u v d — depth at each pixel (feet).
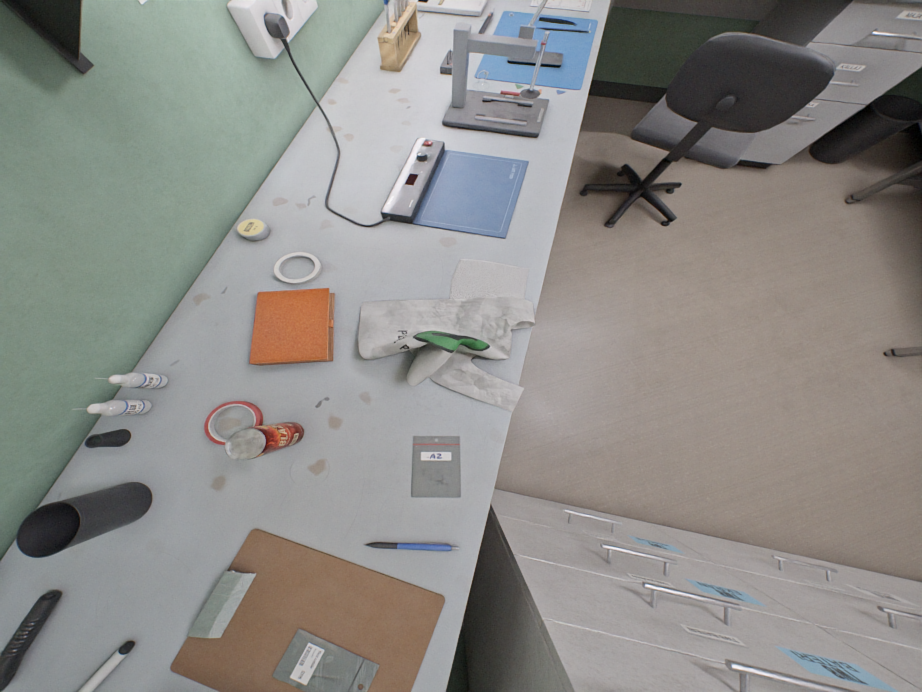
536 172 2.357
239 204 2.202
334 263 2.078
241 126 2.027
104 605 1.425
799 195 5.517
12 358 1.320
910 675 1.594
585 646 1.336
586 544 2.490
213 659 1.347
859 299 4.776
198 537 1.519
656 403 4.234
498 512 2.838
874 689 1.430
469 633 2.437
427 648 1.363
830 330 4.597
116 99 1.387
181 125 1.677
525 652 1.508
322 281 2.029
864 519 3.727
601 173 5.735
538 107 2.535
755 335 4.577
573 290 4.865
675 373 4.381
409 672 1.327
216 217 2.056
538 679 1.332
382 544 1.482
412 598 1.418
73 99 1.259
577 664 1.227
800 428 4.105
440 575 1.457
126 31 1.349
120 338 1.712
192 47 1.613
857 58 3.870
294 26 2.020
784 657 1.535
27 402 1.413
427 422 1.706
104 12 1.267
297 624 1.388
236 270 2.064
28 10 1.066
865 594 2.613
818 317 4.673
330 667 1.332
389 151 2.447
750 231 5.245
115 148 1.436
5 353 1.295
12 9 1.046
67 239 1.373
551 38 2.956
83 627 1.397
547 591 1.702
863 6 3.436
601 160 5.852
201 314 1.950
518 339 1.876
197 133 1.771
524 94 2.335
